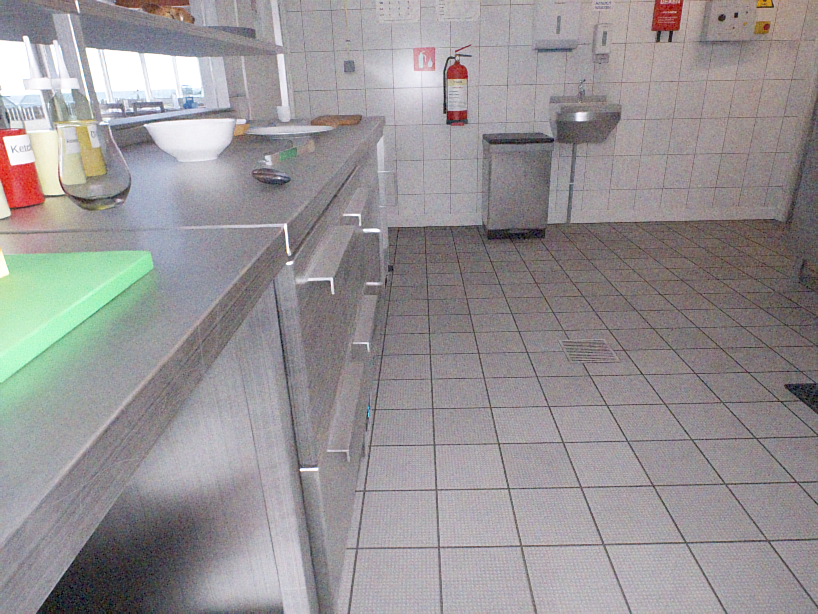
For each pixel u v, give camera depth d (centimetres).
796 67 368.8
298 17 359.6
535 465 156.9
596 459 158.5
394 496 146.7
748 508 138.7
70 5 87.6
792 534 130.3
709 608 112.9
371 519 139.2
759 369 203.5
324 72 373.0
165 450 74.1
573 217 411.2
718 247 346.8
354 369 105.9
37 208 73.7
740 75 371.3
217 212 67.8
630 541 130.1
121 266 43.4
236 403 70.9
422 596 117.8
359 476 154.5
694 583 118.7
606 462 157.1
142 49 175.8
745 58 367.0
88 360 31.7
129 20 105.9
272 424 64.9
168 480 76.1
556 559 125.9
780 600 114.0
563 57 368.0
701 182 400.5
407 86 376.1
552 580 120.7
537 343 228.6
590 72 371.6
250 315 59.2
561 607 114.4
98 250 53.4
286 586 75.7
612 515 138.1
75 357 32.1
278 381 63.6
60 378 29.8
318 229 79.9
